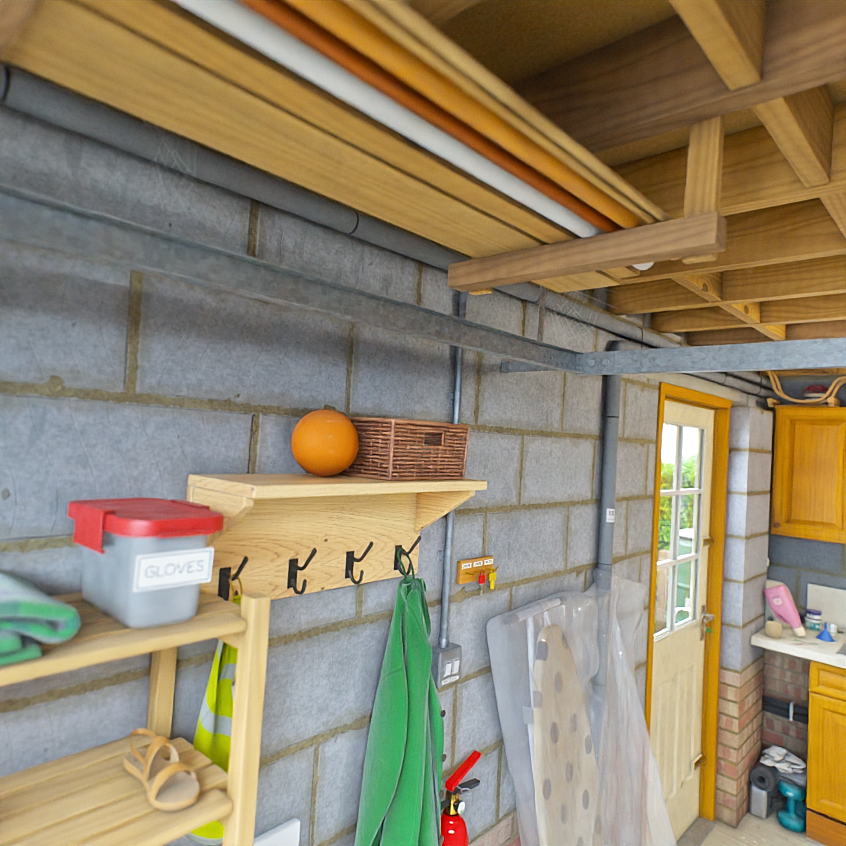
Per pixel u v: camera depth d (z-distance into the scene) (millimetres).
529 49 1005
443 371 1546
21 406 879
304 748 1259
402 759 1279
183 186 1043
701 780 3162
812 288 1820
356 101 627
